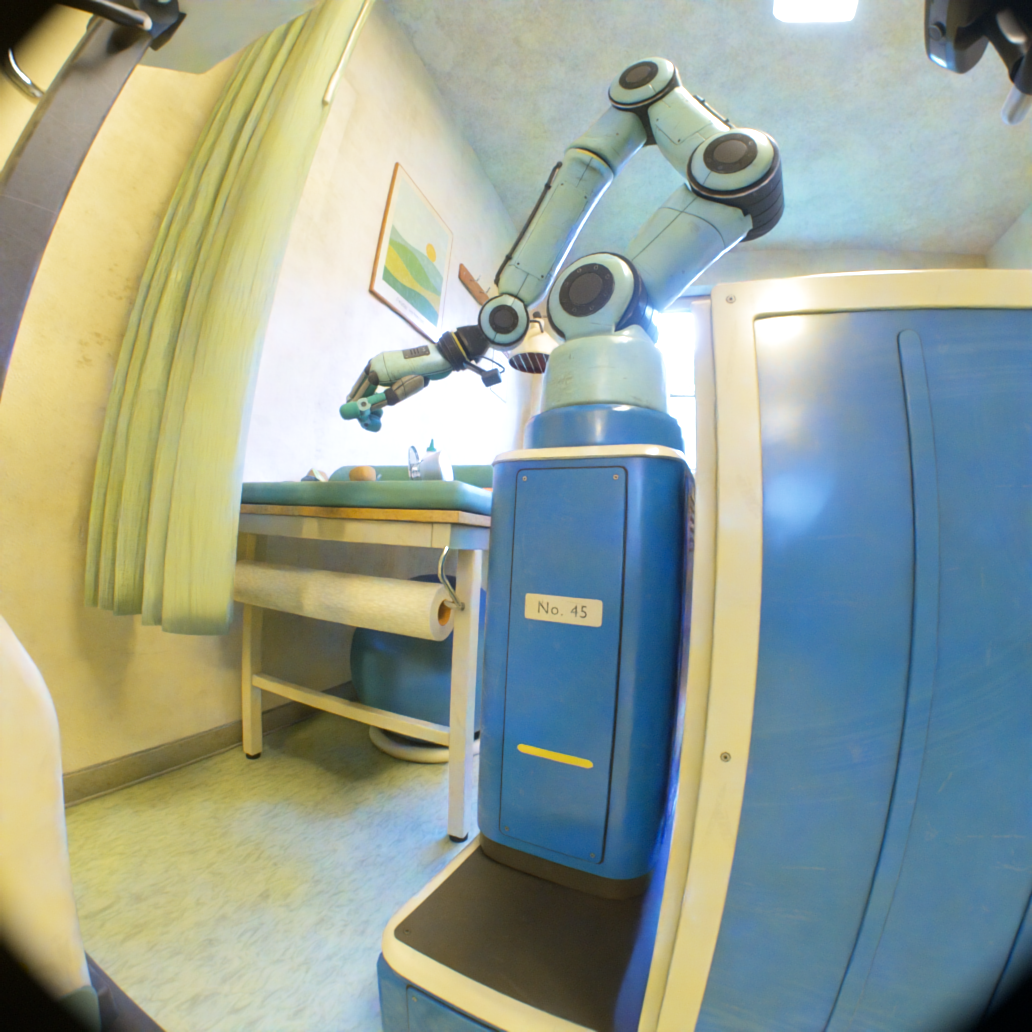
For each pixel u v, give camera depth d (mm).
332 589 695
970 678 149
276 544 1022
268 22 329
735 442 206
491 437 2308
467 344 611
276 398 1008
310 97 602
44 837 177
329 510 678
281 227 596
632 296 476
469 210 1958
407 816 711
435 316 1693
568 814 367
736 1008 163
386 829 664
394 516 635
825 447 190
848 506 183
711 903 179
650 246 481
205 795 654
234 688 884
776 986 158
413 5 1181
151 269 604
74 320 549
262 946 373
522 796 389
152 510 519
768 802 180
